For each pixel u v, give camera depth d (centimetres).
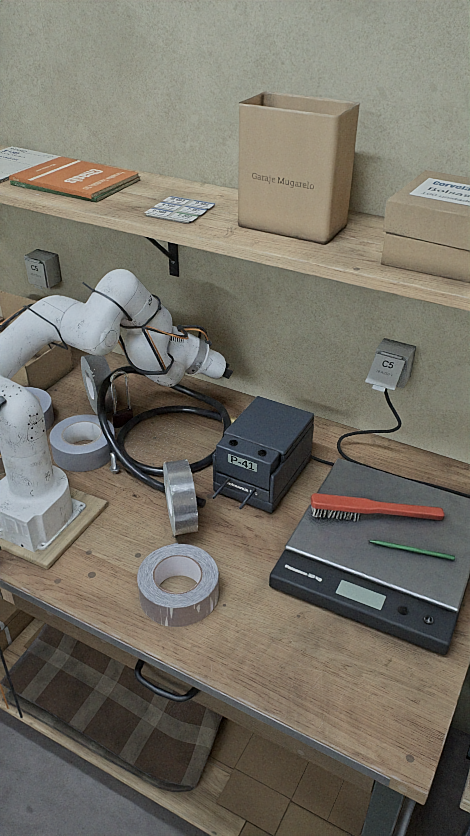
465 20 103.9
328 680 104.3
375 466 143.7
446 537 121.2
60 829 171.6
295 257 110.9
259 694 102.5
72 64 141.0
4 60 148.6
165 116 136.9
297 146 108.2
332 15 112.5
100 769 183.4
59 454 140.7
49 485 123.5
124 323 129.0
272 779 165.3
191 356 143.4
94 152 149.8
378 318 137.4
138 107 138.7
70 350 169.2
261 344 155.1
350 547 119.3
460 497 129.3
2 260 182.6
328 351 147.3
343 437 146.8
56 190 133.4
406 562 116.6
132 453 146.8
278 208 115.4
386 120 116.9
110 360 176.3
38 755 186.3
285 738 109.0
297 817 158.7
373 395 147.6
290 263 111.3
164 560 116.9
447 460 145.3
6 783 180.4
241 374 162.7
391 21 108.8
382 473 134.6
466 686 181.7
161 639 110.0
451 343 132.6
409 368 136.9
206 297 155.7
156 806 176.0
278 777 165.7
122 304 122.3
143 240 156.0
